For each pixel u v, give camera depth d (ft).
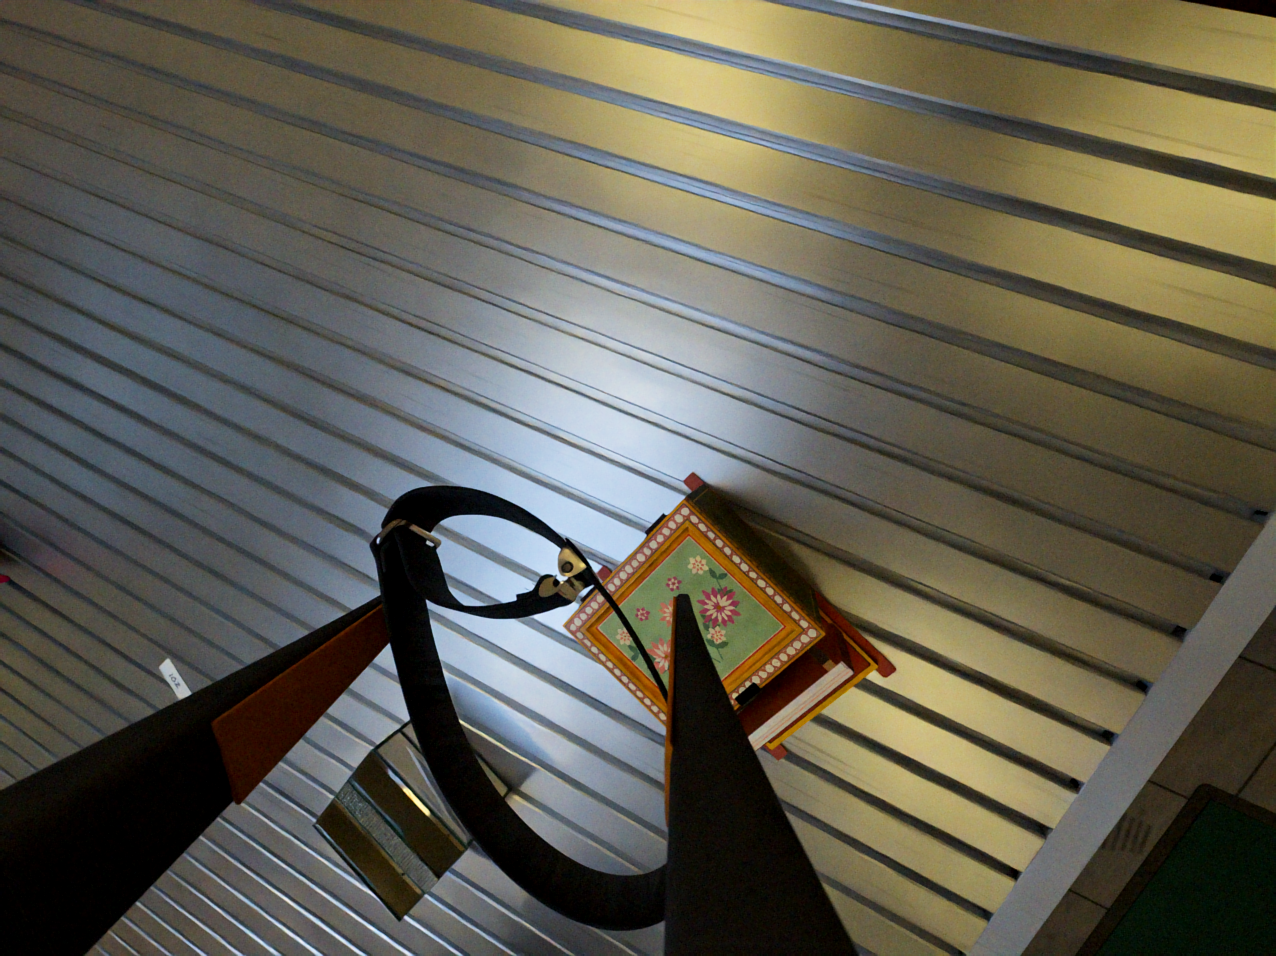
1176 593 1.051
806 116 1.117
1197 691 1.072
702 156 1.184
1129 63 0.968
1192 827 3.185
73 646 2.052
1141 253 0.995
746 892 0.181
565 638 1.483
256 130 1.502
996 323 1.073
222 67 1.505
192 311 1.658
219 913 2.025
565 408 1.356
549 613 1.450
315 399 1.572
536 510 1.419
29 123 1.796
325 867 1.830
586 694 1.498
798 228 1.150
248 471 1.736
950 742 1.207
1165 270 0.988
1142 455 1.036
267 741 0.319
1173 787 3.201
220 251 1.596
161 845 0.258
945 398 1.127
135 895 0.247
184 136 1.623
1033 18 0.992
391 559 0.435
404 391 1.483
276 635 1.746
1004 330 1.071
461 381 1.429
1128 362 1.022
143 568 1.901
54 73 1.682
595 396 1.371
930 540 1.161
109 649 2.001
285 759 1.841
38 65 1.696
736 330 1.252
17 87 1.735
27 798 0.227
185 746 0.271
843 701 1.261
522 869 0.360
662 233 1.232
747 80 1.139
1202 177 0.986
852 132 1.098
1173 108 0.955
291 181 1.493
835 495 1.241
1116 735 1.126
